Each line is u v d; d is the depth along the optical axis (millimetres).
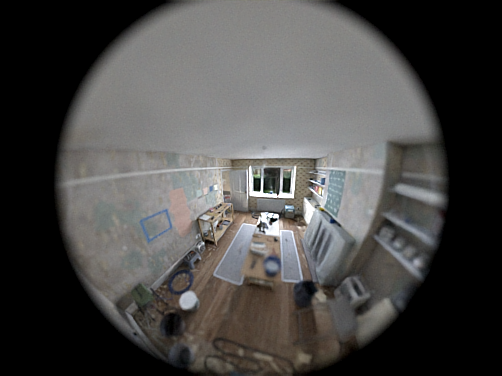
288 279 1310
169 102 304
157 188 1229
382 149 572
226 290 1144
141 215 951
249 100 385
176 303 757
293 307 830
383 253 549
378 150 626
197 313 710
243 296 1062
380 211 640
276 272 896
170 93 254
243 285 1254
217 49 136
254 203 4197
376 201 665
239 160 3987
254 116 545
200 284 1179
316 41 95
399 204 490
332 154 1637
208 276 1363
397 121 219
